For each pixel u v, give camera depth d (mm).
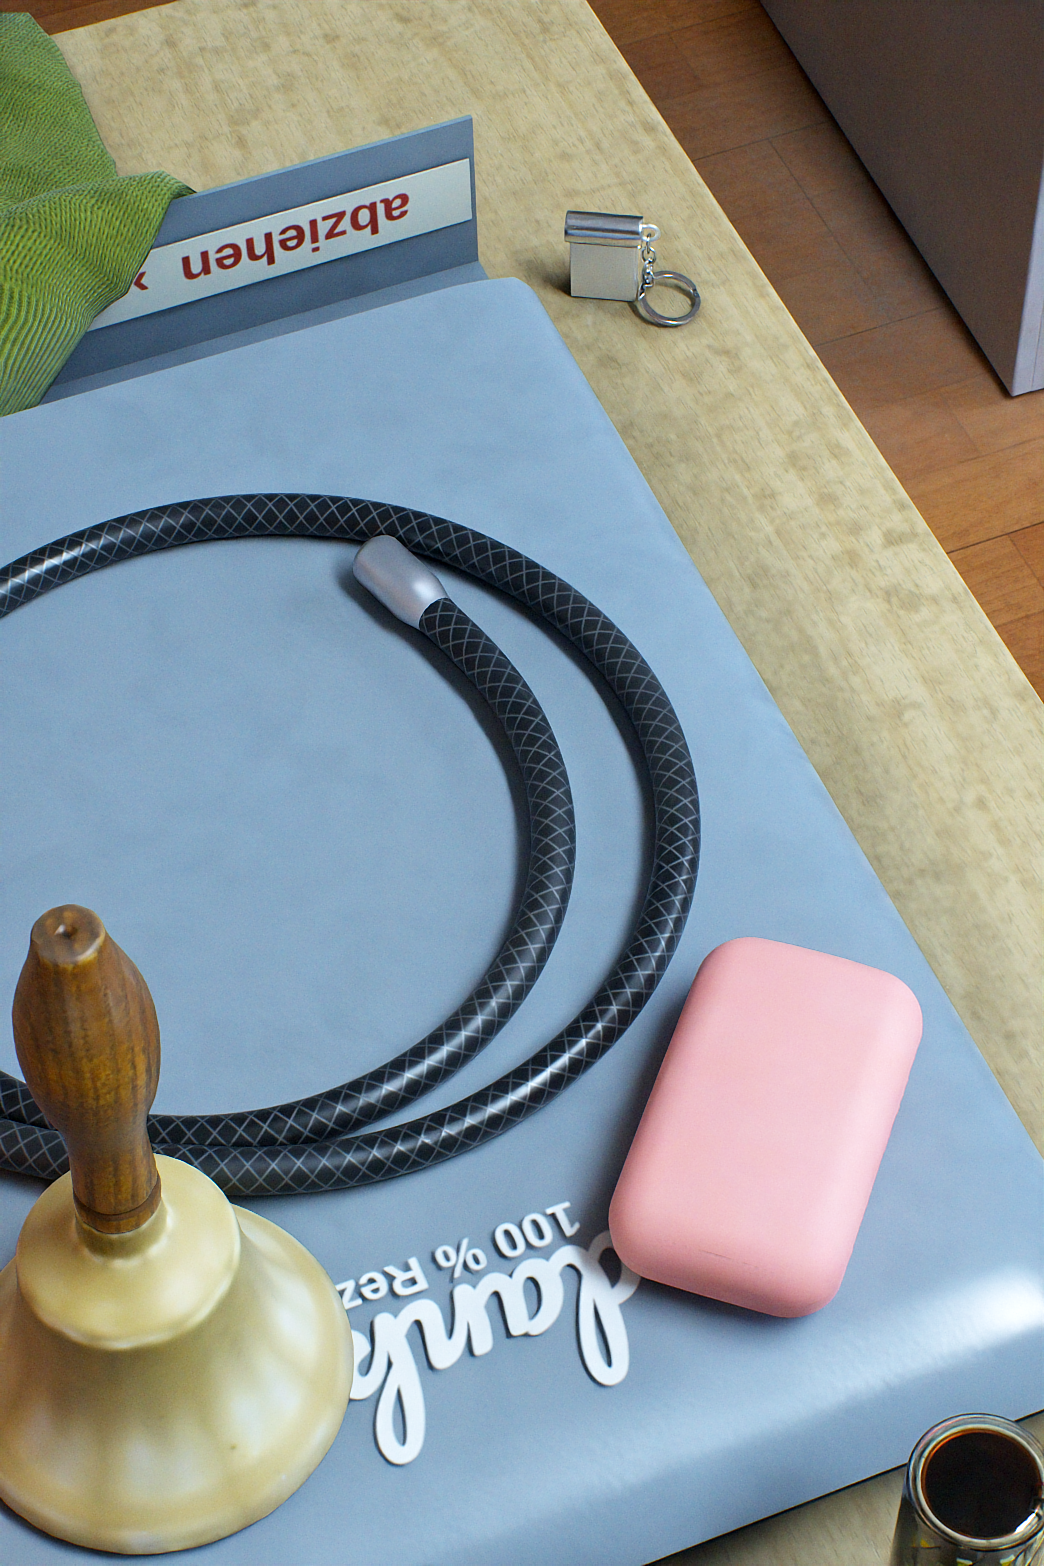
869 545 886
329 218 918
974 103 2001
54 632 818
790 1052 706
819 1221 683
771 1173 689
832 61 2215
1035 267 1995
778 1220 683
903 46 2085
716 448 909
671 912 750
